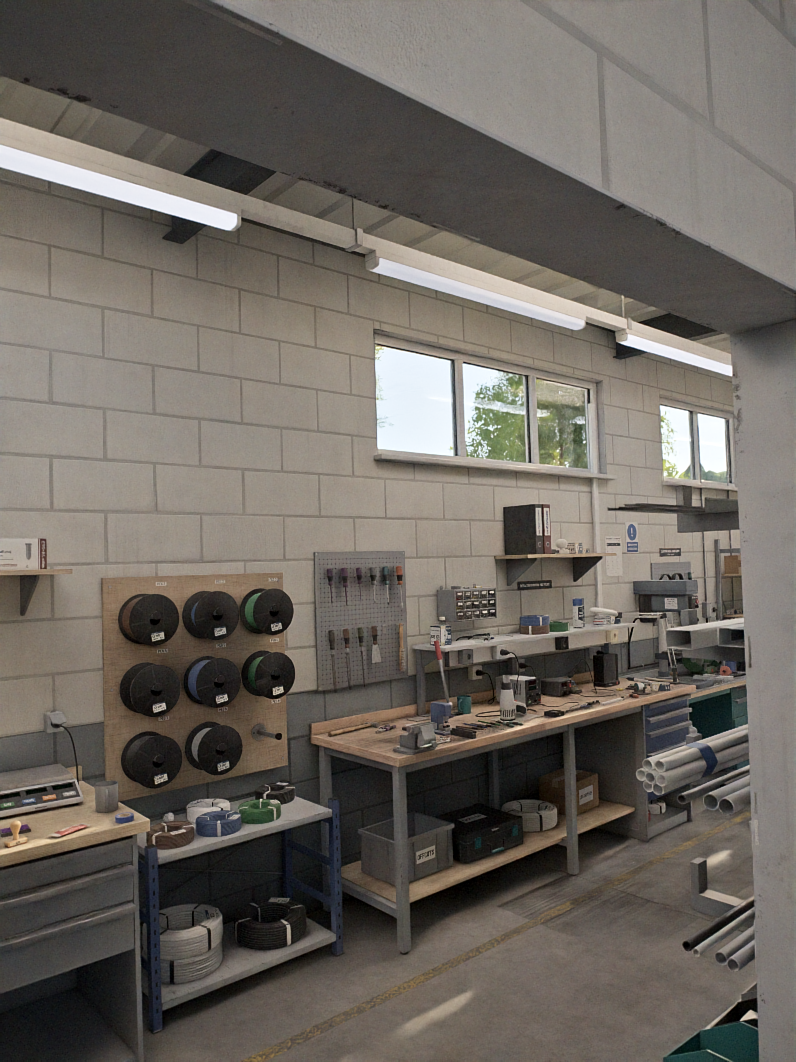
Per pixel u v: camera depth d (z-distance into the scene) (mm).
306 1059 2728
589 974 3243
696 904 1759
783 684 1148
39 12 468
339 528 4156
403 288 4544
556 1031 2849
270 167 665
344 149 640
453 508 4723
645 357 6233
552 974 3254
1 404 3088
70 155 2502
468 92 617
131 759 3249
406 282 4562
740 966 1410
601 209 764
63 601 3208
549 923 3723
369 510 4297
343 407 4214
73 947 2518
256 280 3894
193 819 3360
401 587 4401
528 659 5107
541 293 4073
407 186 707
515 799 4959
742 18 964
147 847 2944
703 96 882
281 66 530
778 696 1153
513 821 4210
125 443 3414
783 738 1147
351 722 4118
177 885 3466
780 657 1151
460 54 613
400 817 3478
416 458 4449
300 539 3990
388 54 562
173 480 3553
